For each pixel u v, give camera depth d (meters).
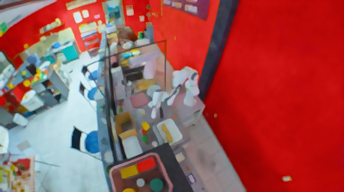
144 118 1.319
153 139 1.163
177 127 1.183
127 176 0.418
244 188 1.435
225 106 1.624
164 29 3.157
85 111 2.336
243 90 1.219
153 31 4.353
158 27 3.661
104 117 1.208
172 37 2.779
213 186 1.563
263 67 0.886
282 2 0.476
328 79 0.352
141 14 4.325
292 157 0.686
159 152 0.648
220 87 1.627
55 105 2.329
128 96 1.519
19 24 1.500
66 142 1.774
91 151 1.171
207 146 2.047
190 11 1.661
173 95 1.076
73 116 2.203
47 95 1.947
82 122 2.141
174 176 0.561
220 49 1.301
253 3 0.710
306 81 0.524
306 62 0.489
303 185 0.516
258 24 0.769
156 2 3.084
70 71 3.351
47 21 2.306
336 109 0.313
